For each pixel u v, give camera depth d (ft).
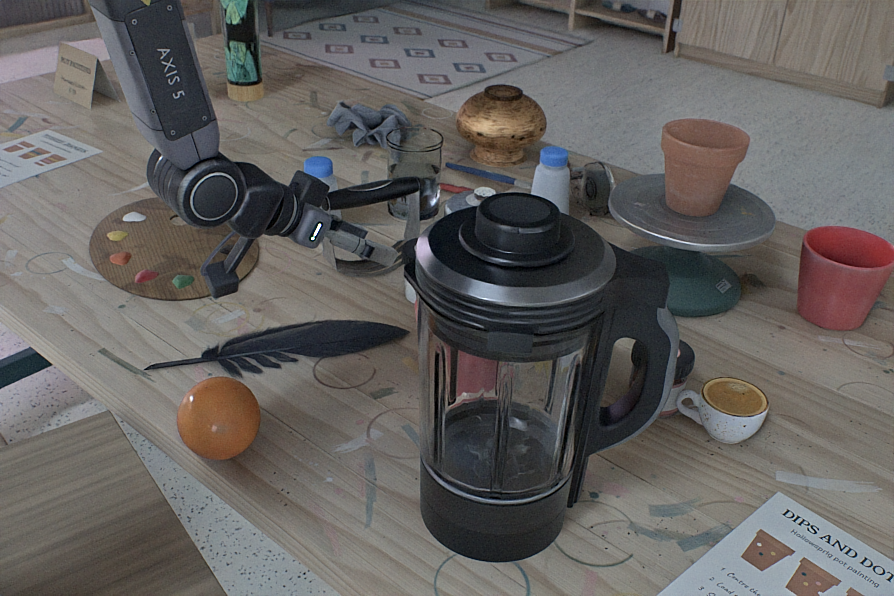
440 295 2.076
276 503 2.635
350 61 14.448
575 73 14.369
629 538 2.565
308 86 5.806
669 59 15.202
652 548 2.536
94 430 2.957
